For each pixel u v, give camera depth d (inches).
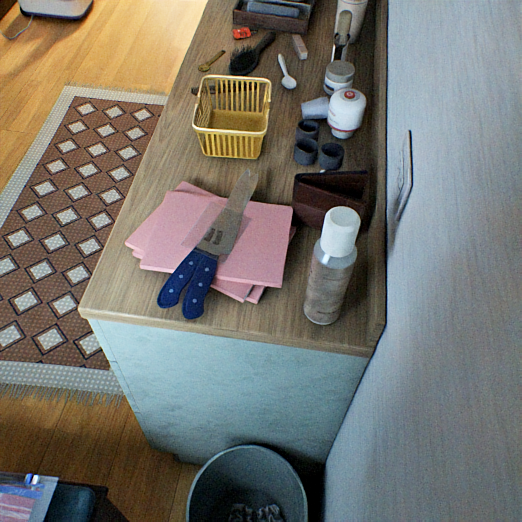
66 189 79.89
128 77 98.33
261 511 51.82
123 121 90.28
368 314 29.49
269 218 33.60
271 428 42.92
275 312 30.48
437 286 18.78
